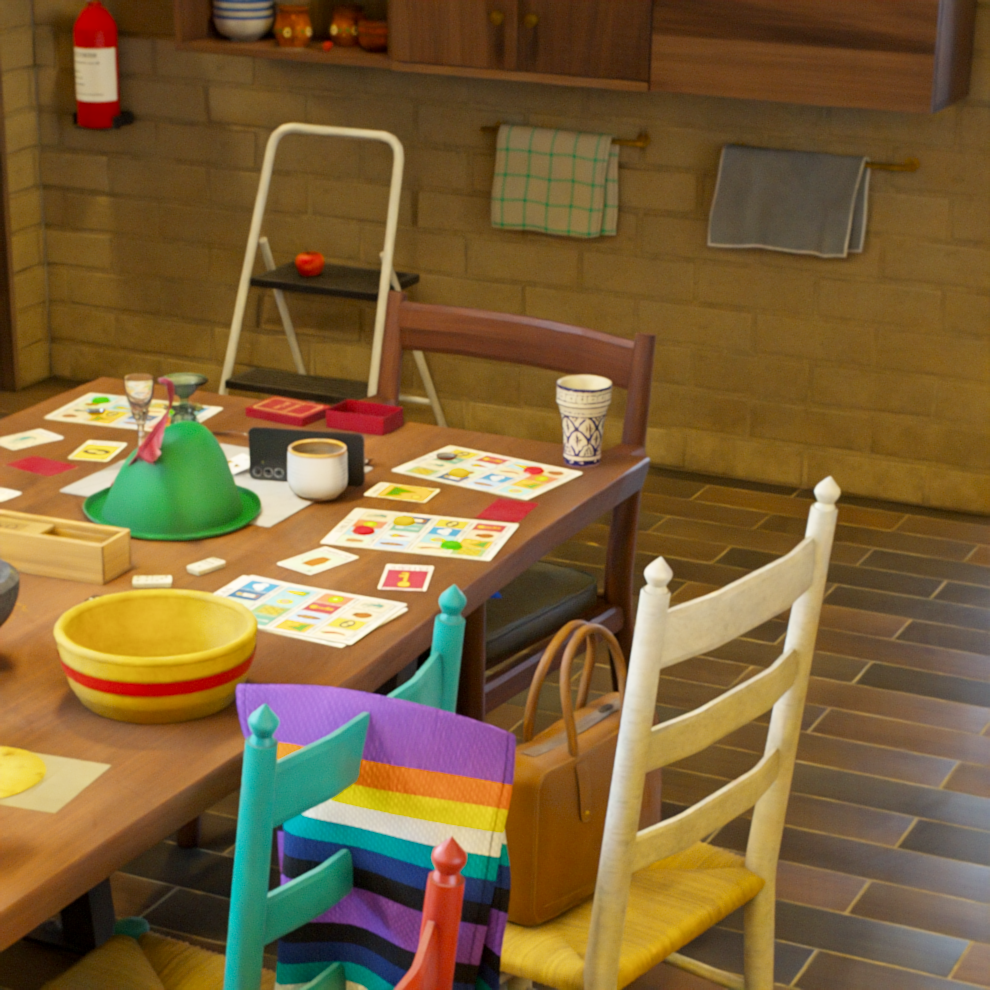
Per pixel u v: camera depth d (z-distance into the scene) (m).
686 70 5.463
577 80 5.582
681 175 5.871
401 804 2.395
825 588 5.361
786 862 4.133
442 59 5.710
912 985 3.749
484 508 3.425
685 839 2.838
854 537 5.678
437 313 4.228
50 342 6.853
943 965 3.808
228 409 3.867
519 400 6.269
